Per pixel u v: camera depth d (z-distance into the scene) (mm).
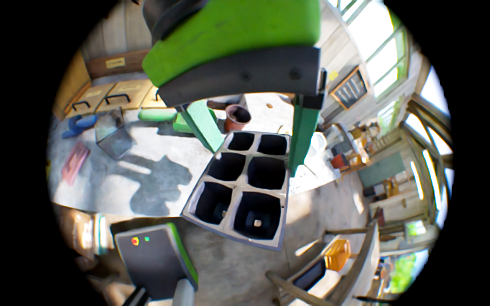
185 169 226
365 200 2789
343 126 857
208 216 116
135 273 248
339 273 1036
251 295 618
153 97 246
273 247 63
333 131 475
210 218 119
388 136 2182
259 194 97
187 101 62
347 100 760
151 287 248
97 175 109
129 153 173
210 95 54
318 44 348
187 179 219
